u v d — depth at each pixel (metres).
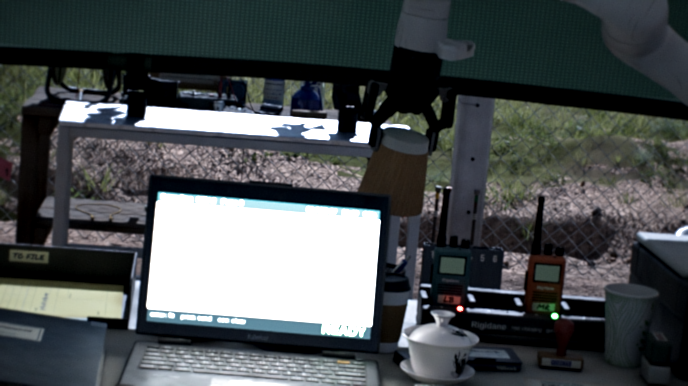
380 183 2.516
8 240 6.234
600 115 10.891
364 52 2.761
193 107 5.481
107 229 5.457
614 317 2.458
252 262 2.320
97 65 2.731
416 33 2.460
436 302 2.550
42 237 5.432
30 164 5.388
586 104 2.802
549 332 2.533
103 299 2.557
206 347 2.298
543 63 2.776
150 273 2.313
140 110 5.063
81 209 5.663
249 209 2.326
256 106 5.793
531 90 2.788
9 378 2.001
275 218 2.327
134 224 5.503
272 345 2.409
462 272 2.542
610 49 2.380
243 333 2.310
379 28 2.749
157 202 2.322
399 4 2.739
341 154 4.983
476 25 2.753
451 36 2.756
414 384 2.288
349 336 2.316
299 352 2.382
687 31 2.792
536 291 2.552
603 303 2.602
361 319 2.318
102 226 5.454
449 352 2.240
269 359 2.262
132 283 2.475
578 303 2.601
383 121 2.508
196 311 2.310
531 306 2.556
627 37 2.321
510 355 2.420
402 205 2.520
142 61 2.734
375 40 2.755
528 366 2.427
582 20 2.762
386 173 2.510
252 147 4.949
